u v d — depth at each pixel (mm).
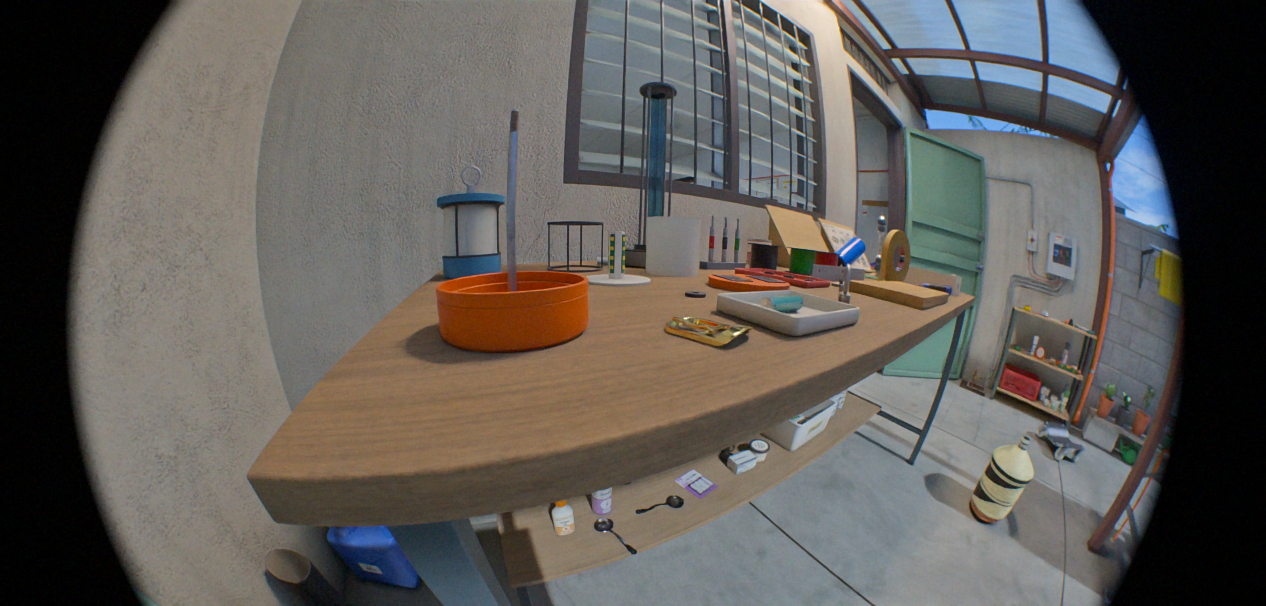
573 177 743
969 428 1156
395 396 111
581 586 694
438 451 83
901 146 1588
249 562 177
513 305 159
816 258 777
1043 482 480
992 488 547
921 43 953
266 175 371
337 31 326
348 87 416
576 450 94
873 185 2539
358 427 85
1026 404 1159
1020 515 440
